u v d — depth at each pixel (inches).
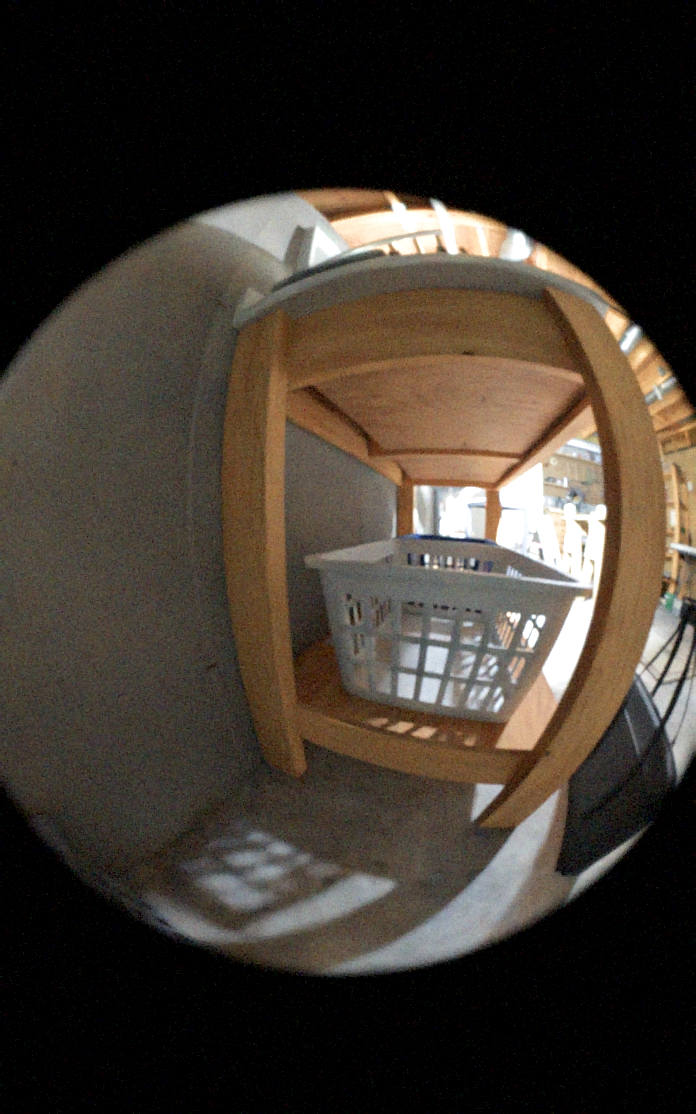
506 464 25.92
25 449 2.22
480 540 43.16
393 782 15.40
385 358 8.05
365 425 19.92
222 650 13.72
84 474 5.36
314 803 13.59
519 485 105.61
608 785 4.06
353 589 12.70
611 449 4.01
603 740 7.75
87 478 5.55
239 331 9.23
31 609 3.79
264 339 8.72
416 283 5.20
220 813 11.31
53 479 4.05
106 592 7.21
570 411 8.51
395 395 13.66
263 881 6.27
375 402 15.05
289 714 14.38
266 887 5.81
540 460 17.43
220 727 13.39
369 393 13.67
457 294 4.94
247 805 12.64
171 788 8.97
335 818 12.25
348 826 11.52
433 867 7.07
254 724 16.03
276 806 12.99
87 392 3.86
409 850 8.94
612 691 5.13
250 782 14.95
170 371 7.11
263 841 9.67
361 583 12.37
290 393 14.22
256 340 8.93
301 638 21.91
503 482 32.20
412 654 20.60
